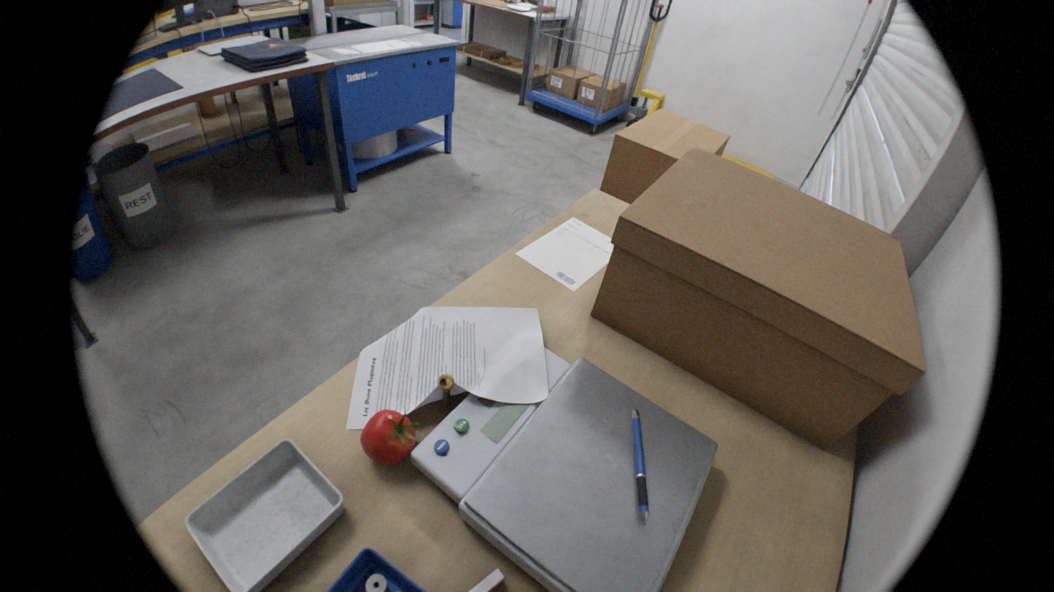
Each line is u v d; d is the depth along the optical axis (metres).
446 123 2.791
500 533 0.395
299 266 1.878
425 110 2.538
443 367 0.589
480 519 0.407
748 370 0.585
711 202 0.650
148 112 1.211
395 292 1.851
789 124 3.222
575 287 0.763
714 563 0.441
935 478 0.387
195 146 2.093
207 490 0.410
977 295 0.468
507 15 4.192
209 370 1.405
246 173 2.397
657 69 3.629
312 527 0.406
